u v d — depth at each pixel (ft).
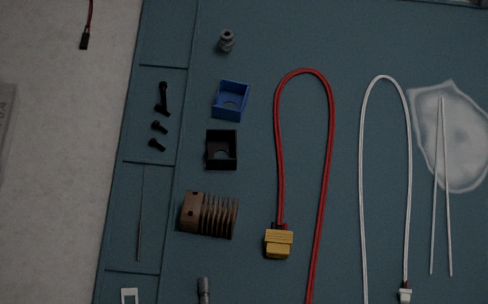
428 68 2.857
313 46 2.873
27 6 2.904
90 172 2.648
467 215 2.633
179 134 2.700
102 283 2.486
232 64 2.828
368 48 2.880
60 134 2.700
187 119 2.732
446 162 2.702
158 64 2.806
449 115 2.783
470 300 2.516
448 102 2.804
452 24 2.939
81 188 2.624
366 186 2.660
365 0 2.965
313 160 2.690
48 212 2.585
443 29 2.929
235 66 2.825
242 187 2.639
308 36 2.889
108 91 2.775
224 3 2.932
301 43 2.876
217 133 2.681
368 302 2.499
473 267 2.561
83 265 2.518
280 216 2.587
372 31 2.911
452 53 2.888
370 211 2.624
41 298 2.469
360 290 2.514
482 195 2.665
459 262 2.566
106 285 2.484
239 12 2.919
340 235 2.586
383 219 2.615
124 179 2.632
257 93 2.785
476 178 2.689
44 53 2.826
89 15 2.894
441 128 2.758
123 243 2.542
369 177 2.673
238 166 2.669
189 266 2.521
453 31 2.927
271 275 2.521
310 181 2.658
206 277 2.487
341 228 2.595
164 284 2.494
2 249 2.527
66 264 2.517
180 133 2.701
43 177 2.634
